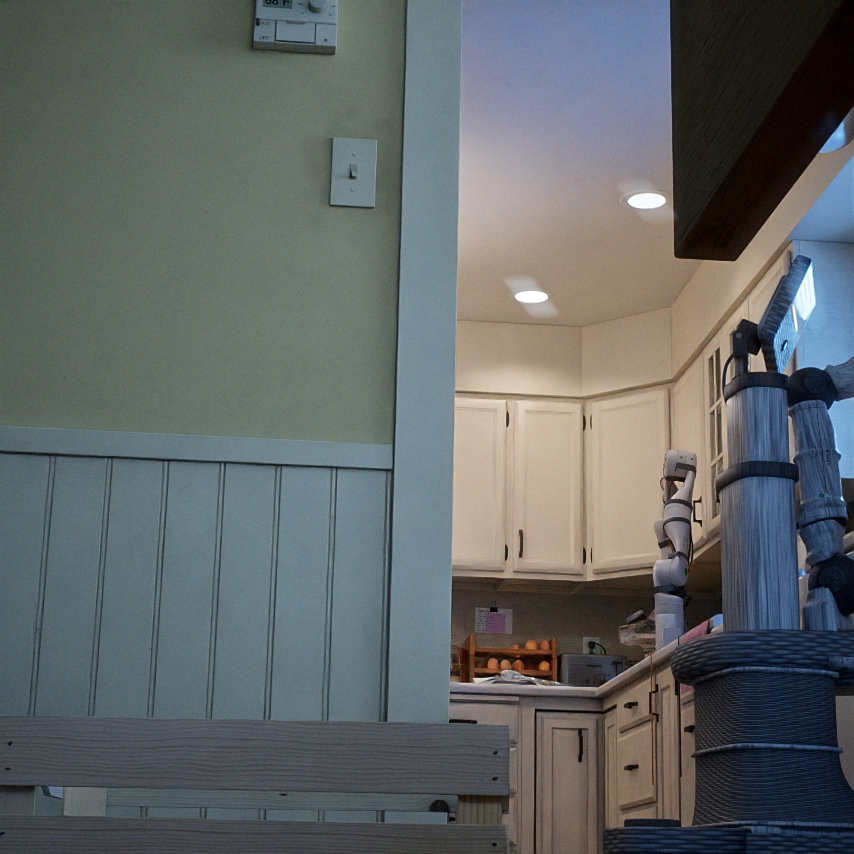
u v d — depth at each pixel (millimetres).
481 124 5311
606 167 5596
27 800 1635
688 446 6499
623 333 6974
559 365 7065
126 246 2599
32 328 2550
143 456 2507
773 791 2942
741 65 742
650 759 5546
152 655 2440
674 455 5902
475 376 7017
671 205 5884
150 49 2689
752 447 3192
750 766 2963
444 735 1625
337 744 1627
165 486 2507
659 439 6764
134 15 2702
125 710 2416
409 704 2443
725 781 3006
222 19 2715
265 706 2438
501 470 6925
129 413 2530
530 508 6903
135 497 2498
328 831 1606
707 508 6147
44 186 2611
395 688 2447
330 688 2452
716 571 6610
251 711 2433
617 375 6946
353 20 2737
